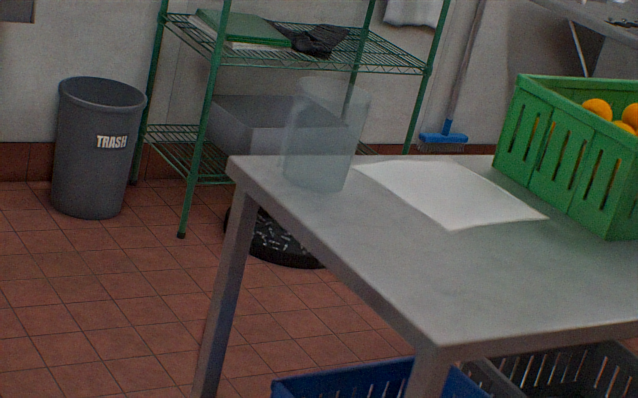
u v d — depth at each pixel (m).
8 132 3.731
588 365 2.834
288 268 3.690
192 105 4.069
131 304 3.229
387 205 2.091
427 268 1.867
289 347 3.212
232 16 3.778
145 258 3.517
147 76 3.915
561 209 2.281
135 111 3.563
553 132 2.294
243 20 3.762
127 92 3.744
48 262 3.346
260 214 4.017
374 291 1.757
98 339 3.013
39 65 3.681
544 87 2.312
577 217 2.245
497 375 2.469
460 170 2.374
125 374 2.888
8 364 2.807
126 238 3.616
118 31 3.776
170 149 4.094
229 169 2.139
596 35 5.045
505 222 2.151
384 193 2.146
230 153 3.825
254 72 4.147
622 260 2.110
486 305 1.787
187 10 3.877
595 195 2.204
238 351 3.125
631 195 2.154
